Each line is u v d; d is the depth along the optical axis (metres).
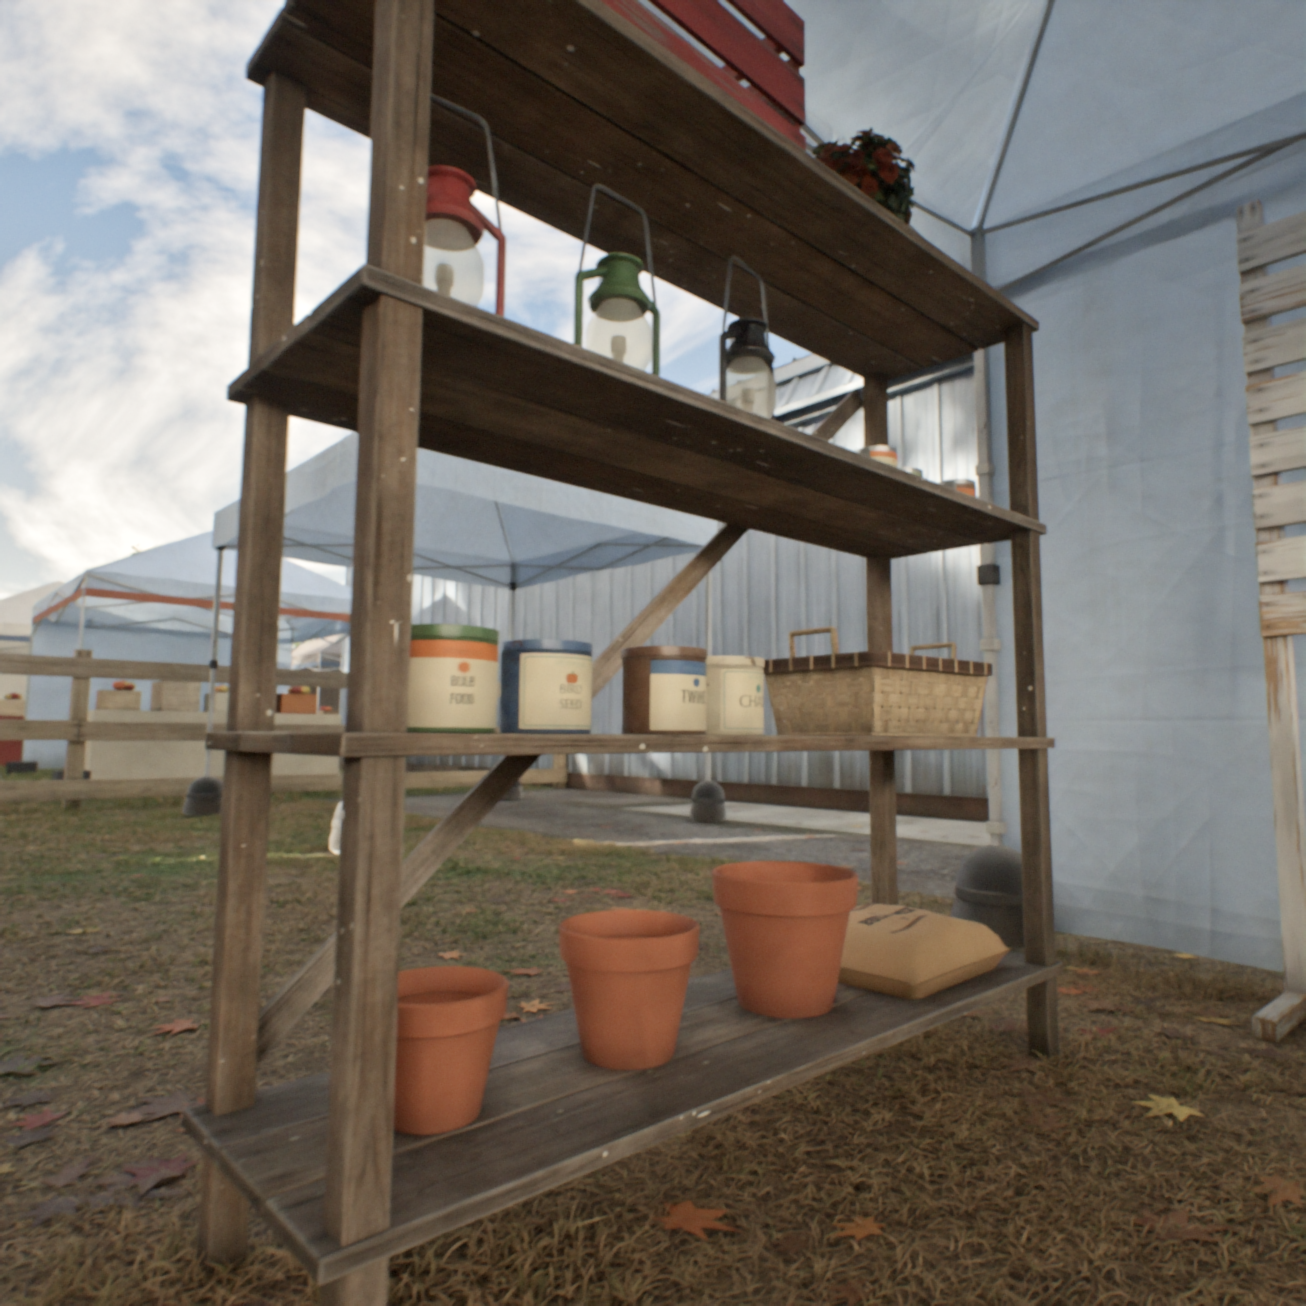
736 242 1.399
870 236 1.380
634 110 1.105
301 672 7.299
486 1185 0.782
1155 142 2.239
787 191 1.267
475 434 1.124
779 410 7.053
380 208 0.781
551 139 1.160
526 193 1.276
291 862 3.721
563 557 7.167
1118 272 2.306
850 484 1.336
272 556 0.999
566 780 9.063
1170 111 2.165
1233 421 2.095
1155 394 2.219
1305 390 1.873
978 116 2.284
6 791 5.909
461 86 1.066
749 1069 1.057
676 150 1.180
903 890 3.209
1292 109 2.045
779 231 1.368
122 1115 1.272
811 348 1.780
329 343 0.864
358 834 0.721
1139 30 2.049
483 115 1.116
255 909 0.961
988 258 2.587
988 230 2.531
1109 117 2.229
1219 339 2.128
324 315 0.809
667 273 1.495
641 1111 0.937
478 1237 0.980
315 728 7.346
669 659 1.103
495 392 0.985
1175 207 2.220
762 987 1.257
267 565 0.995
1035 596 1.612
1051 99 2.250
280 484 1.011
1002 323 1.667
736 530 1.611
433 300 0.794
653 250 1.424
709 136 1.152
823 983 1.259
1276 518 1.894
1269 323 1.963
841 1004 1.316
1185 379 2.174
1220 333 2.128
